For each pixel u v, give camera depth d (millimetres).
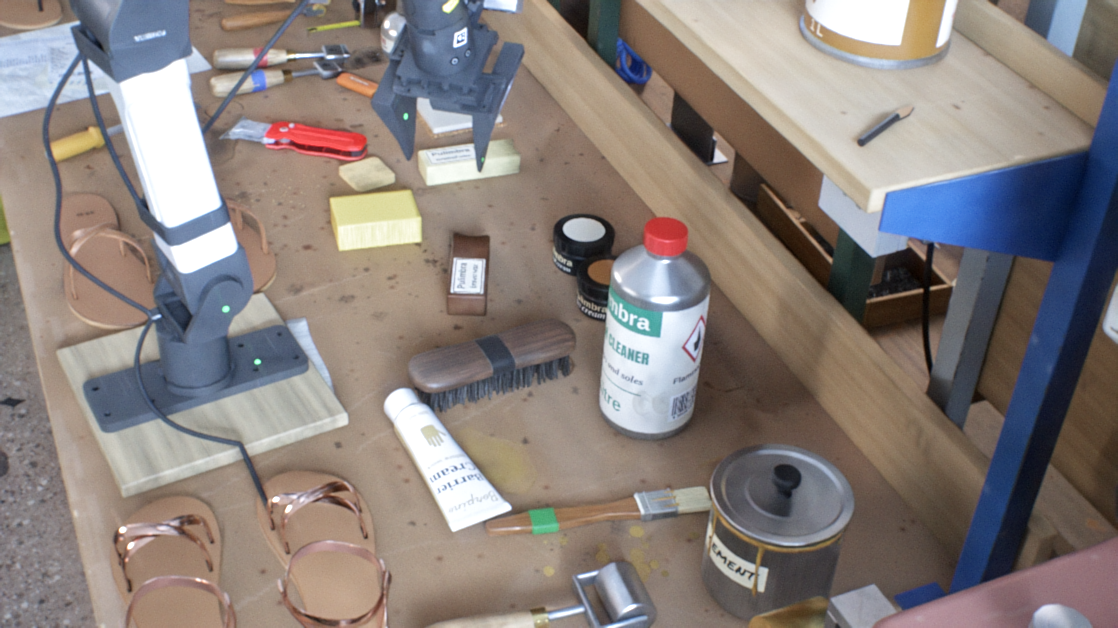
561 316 1448
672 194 1556
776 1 1062
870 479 1276
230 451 1242
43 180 1604
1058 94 951
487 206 1606
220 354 1277
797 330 1366
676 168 1534
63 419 1284
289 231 1546
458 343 1339
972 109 940
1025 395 1019
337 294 1458
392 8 1952
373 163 1651
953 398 1260
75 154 1641
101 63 1075
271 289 1460
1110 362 1098
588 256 1485
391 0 1944
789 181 1490
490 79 1299
